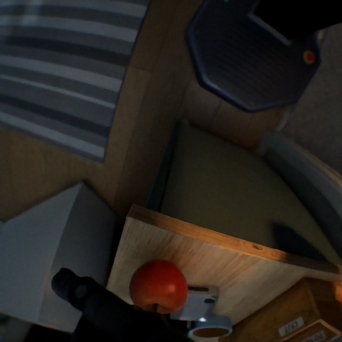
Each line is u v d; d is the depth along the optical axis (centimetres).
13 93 90.6
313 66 51.4
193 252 21.8
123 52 78.0
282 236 29.6
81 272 79.4
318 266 23.1
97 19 70.3
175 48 75.9
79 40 75.7
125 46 76.6
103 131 98.3
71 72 83.9
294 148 62.4
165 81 83.9
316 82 72.9
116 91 87.5
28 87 88.6
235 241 22.6
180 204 27.7
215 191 35.2
